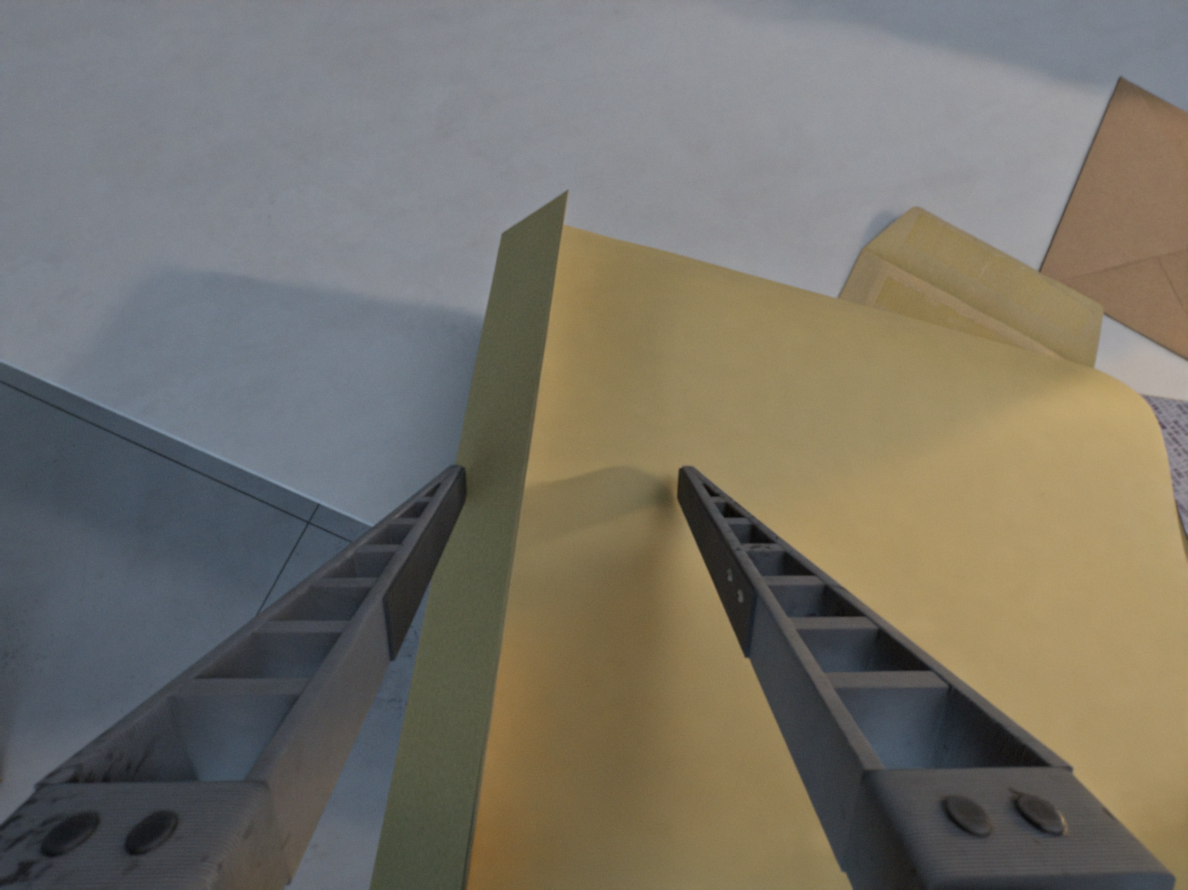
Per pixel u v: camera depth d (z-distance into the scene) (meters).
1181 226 0.341
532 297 0.187
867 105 0.348
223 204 0.300
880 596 0.186
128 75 0.311
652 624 0.163
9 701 0.855
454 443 0.283
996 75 0.362
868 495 0.199
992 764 0.073
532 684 0.153
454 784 0.131
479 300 0.300
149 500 0.932
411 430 0.282
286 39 0.324
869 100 0.349
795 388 0.201
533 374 0.170
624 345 0.194
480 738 0.131
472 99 0.326
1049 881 0.054
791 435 0.197
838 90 0.349
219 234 0.296
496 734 0.147
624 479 0.179
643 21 0.348
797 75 0.349
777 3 0.359
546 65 0.335
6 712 0.852
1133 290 0.334
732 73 0.345
